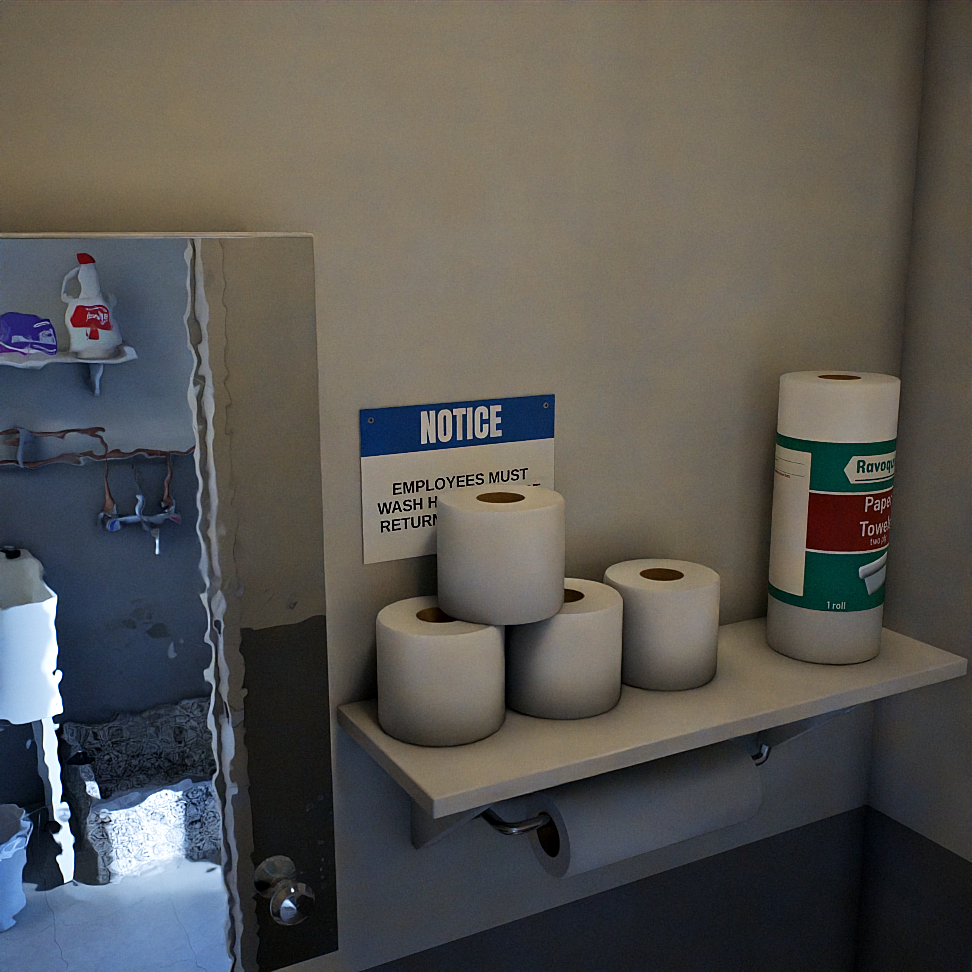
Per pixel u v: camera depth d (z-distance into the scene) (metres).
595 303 1.077
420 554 1.035
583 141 1.037
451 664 0.924
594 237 1.063
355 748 1.044
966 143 1.184
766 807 1.324
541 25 0.995
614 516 1.136
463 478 1.042
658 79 1.063
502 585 0.935
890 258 1.251
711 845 1.292
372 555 1.012
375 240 0.959
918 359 1.269
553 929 1.202
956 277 1.213
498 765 0.908
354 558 1.007
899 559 1.323
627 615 1.053
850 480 1.075
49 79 0.817
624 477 1.133
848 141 1.190
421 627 0.941
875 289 1.249
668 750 0.960
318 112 0.915
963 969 1.304
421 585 1.045
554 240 1.043
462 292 1.008
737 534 1.221
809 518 1.095
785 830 1.348
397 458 1.006
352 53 0.919
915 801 1.341
